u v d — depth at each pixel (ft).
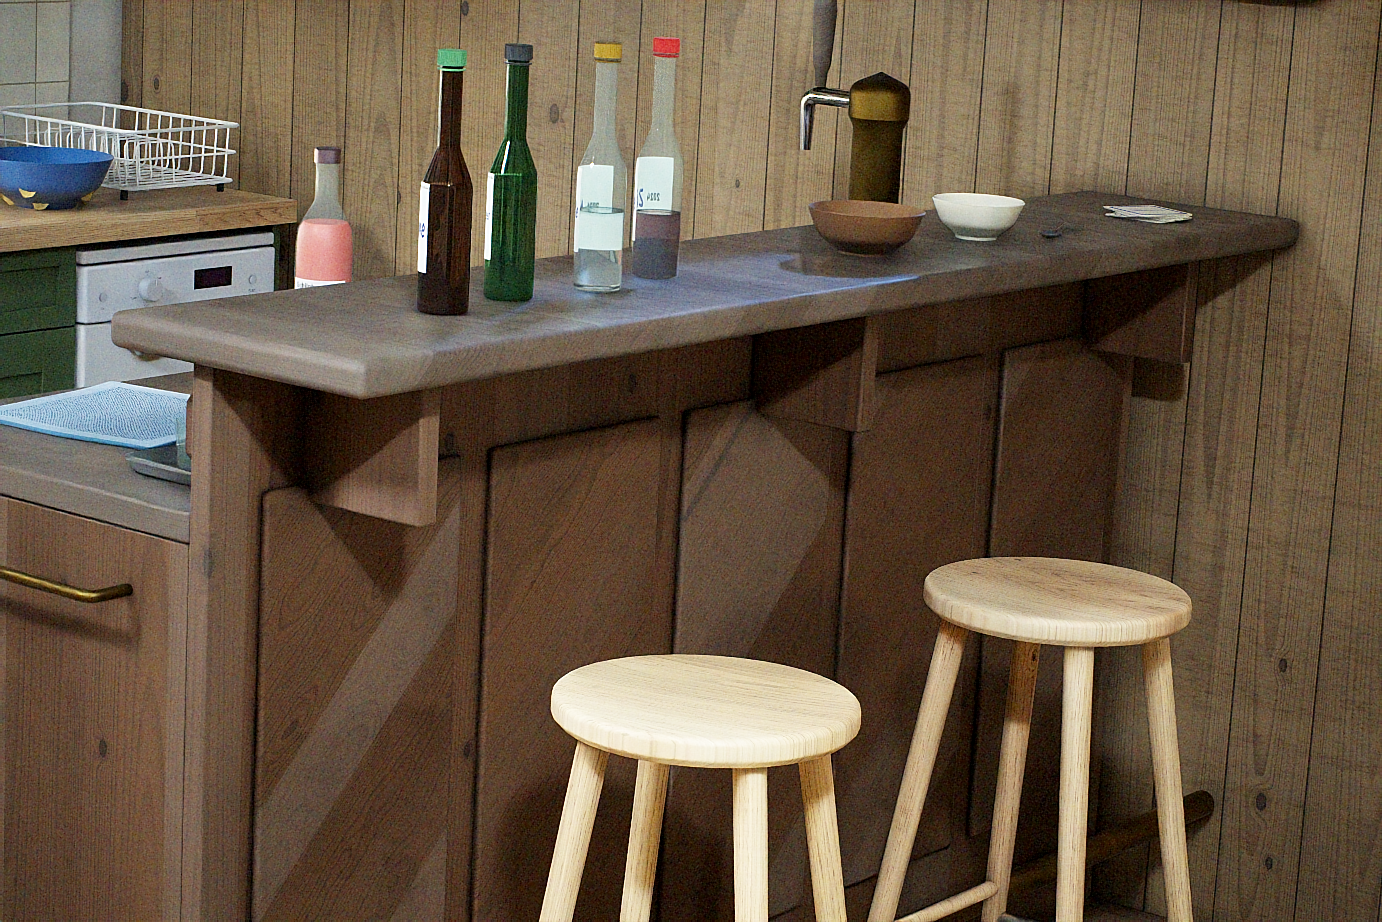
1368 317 15.188
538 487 12.305
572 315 11.439
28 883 11.844
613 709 10.873
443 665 12.037
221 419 10.959
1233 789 15.968
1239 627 15.830
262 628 11.247
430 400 10.947
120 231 17.777
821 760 11.258
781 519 13.624
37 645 11.639
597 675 11.269
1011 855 13.720
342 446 11.178
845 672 14.212
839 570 14.110
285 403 11.192
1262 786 15.864
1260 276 15.512
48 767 11.689
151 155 20.204
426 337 10.835
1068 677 12.487
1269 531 15.659
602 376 12.564
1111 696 16.338
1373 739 15.455
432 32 18.612
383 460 11.064
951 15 16.408
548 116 18.152
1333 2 15.092
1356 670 15.464
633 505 12.795
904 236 13.229
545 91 18.142
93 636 11.443
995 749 15.355
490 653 12.243
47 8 19.689
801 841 14.160
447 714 12.103
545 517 12.369
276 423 11.173
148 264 18.090
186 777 11.233
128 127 20.301
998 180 16.360
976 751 15.237
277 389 11.149
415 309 11.383
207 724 11.153
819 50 15.141
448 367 10.644
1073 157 16.071
